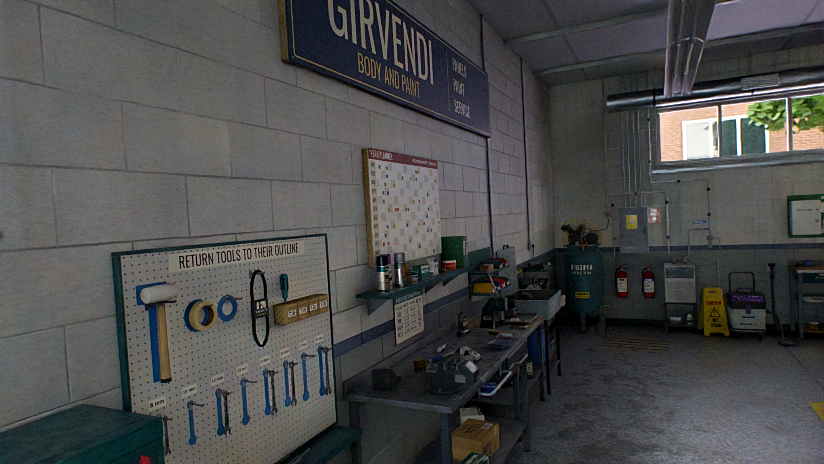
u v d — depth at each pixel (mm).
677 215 7338
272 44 2239
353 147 2811
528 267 6140
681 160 7391
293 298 2276
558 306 5349
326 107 2591
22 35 1351
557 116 7974
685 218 7296
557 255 8094
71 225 1448
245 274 2018
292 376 2198
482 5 4740
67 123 1448
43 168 1388
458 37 4384
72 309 1444
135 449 1230
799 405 4397
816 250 6669
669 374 5368
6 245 1303
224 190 1964
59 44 1435
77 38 1481
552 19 5173
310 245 2399
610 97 7339
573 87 7847
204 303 1780
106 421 1276
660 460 3584
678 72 5692
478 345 3461
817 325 6416
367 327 2883
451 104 4035
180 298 1742
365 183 2884
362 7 2841
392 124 3234
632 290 7651
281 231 2254
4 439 1197
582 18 5200
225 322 1918
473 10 4775
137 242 1630
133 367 1580
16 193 1327
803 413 4232
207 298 1846
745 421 4138
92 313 1495
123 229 1589
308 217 2429
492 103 5238
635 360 5912
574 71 7207
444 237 3816
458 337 3715
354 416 2636
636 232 7458
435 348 3443
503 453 3344
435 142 3854
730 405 4476
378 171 2970
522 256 6173
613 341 6790
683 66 5451
